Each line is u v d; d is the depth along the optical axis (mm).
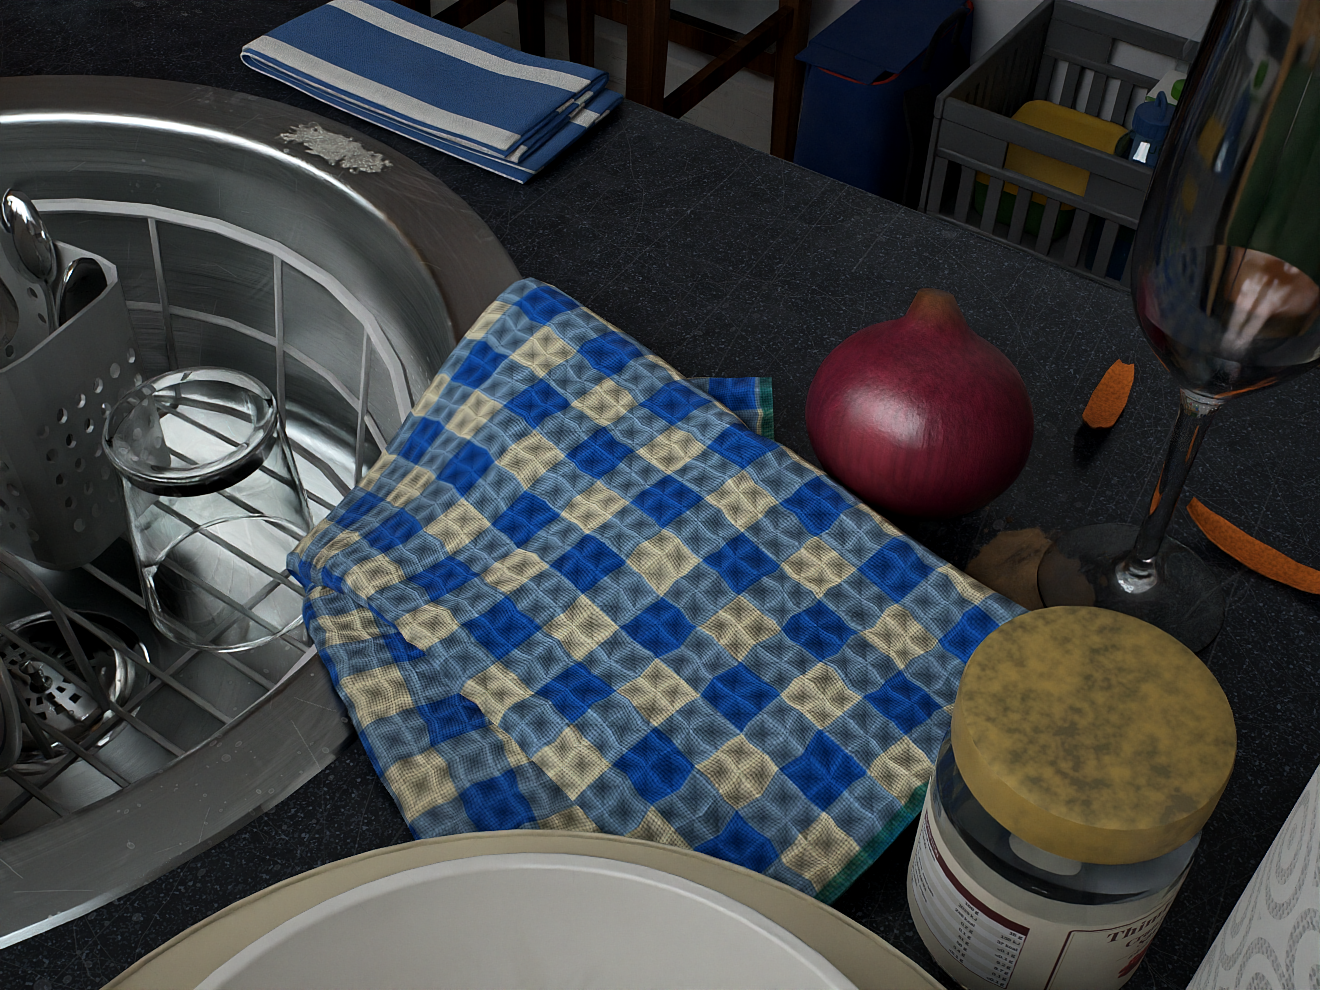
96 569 644
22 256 613
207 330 728
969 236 601
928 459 444
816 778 395
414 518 472
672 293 573
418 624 430
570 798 397
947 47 1854
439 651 421
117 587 637
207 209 675
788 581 434
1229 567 478
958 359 450
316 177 629
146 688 603
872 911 392
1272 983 267
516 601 433
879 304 570
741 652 418
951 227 605
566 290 574
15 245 610
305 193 639
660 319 562
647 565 436
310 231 652
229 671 647
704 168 633
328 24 690
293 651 654
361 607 454
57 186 678
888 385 448
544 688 413
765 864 386
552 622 428
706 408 477
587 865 289
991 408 445
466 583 444
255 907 359
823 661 417
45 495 608
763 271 583
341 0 707
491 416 486
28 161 668
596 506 455
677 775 397
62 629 561
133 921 388
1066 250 1700
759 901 362
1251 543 483
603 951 297
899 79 1772
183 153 658
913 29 1827
